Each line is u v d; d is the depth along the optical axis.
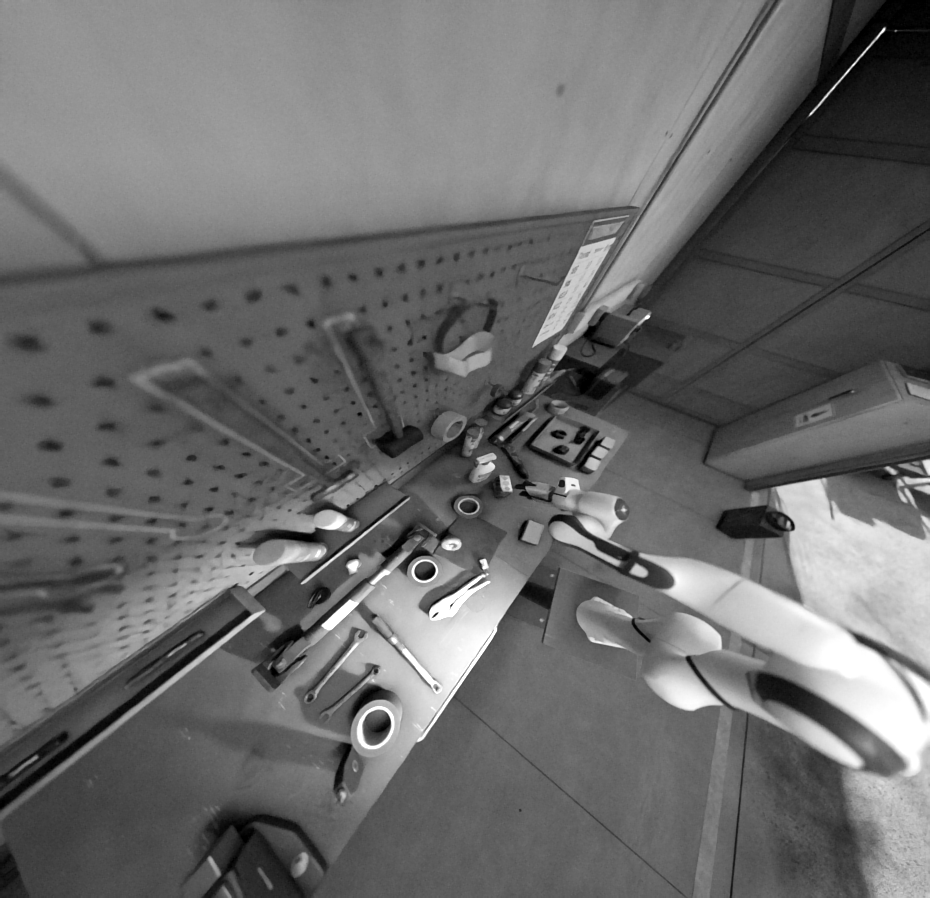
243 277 0.191
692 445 2.475
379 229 0.259
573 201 0.462
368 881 0.893
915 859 1.036
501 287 0.454
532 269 0.486
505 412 0.969
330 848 0.472
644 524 1.882
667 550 1.771
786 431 1.806
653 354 1.802
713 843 1.014
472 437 0.889
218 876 0.407
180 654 0.488
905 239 1.353
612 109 0.368
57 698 0.394
